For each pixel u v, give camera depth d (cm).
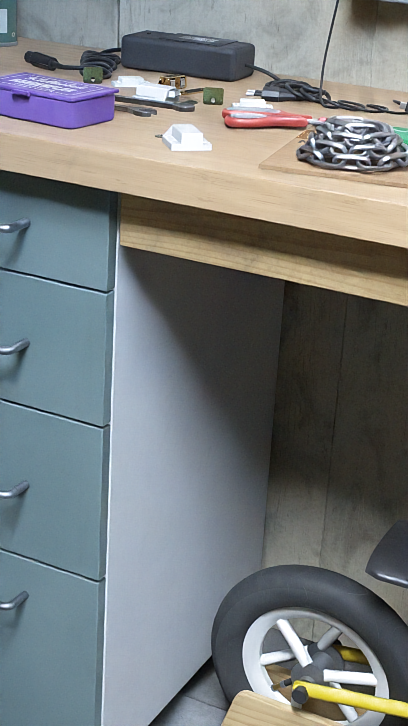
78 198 135.7
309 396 190.6
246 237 129.2
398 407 184.4
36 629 158.8
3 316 145.5
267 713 173.5
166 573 168.5
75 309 140.5
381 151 129.5
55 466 149.0
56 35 191.0
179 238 132.9
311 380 189.6
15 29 185.0
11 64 171.3
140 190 128.1
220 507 180.2
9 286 143.7
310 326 186.8
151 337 149.4
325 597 163.4
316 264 126.6
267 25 175.2
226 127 142.1
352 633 165.2
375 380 184.8
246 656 175.3
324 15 171.1
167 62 170.4
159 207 132.8
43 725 163.7
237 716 176.1
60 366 144.0
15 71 166.7
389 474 188.6
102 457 145.5
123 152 128.4
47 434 148.0
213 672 196.4
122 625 159.9
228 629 173.0
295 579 165.5
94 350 141.1
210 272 159.9
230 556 187.9
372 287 124.6
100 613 154.0
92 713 158.9
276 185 121.1
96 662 156.0
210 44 167.6
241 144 134.7
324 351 187.1
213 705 189.4
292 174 124.0
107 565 152.5
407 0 160.7
